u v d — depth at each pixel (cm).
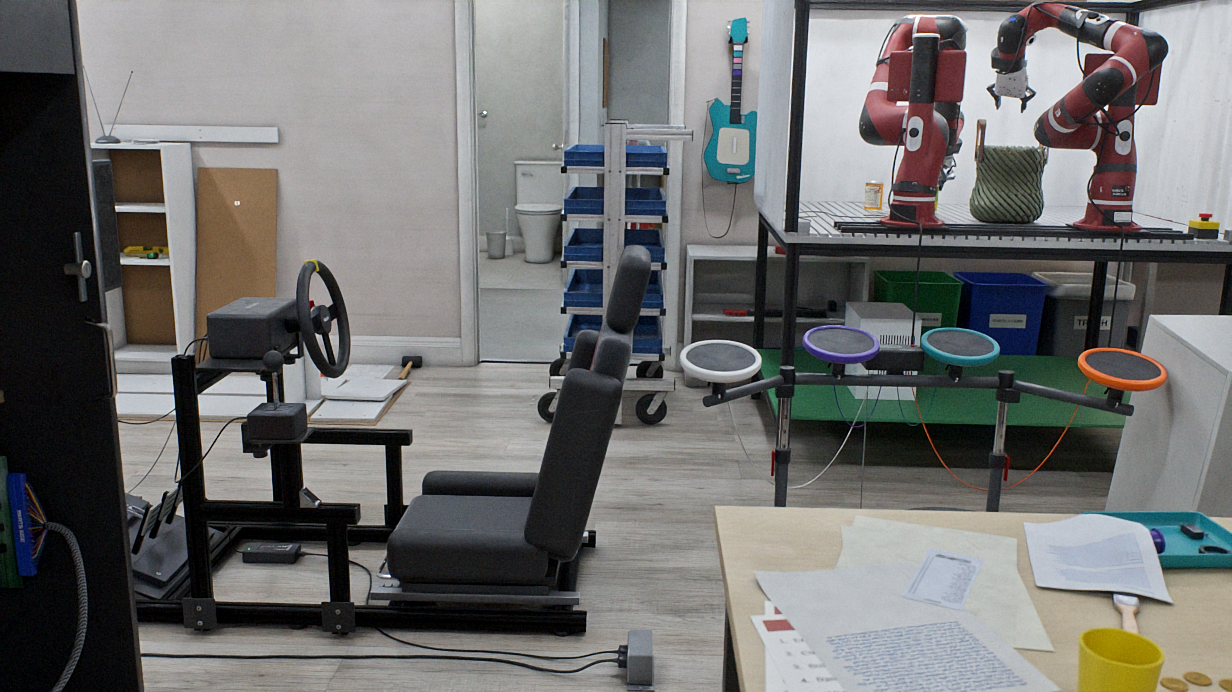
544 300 685.9
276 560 296.8
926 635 112.7
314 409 439.5
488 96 864.0
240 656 247.0
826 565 130.0
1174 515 143.1
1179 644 112.2
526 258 842.0
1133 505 260.3
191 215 497.2
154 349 505.9
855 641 111.4
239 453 387.2
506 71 859.1
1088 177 445.7
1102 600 121.9
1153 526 142.6
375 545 310.2
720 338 510.3
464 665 245.7
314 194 500.4
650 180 876.5
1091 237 341.9
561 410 248.6
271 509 249.4
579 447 249.8
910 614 117.2
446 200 499.6
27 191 150.1
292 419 241.1
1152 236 341.4
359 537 308.9
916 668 106.3
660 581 290.0
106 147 468.0
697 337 510.4
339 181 498.7
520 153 874.0
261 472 368.2
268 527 309.1
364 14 481.0
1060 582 126.1
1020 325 468.9
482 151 874.4
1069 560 132.3
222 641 254.8
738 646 110.5
